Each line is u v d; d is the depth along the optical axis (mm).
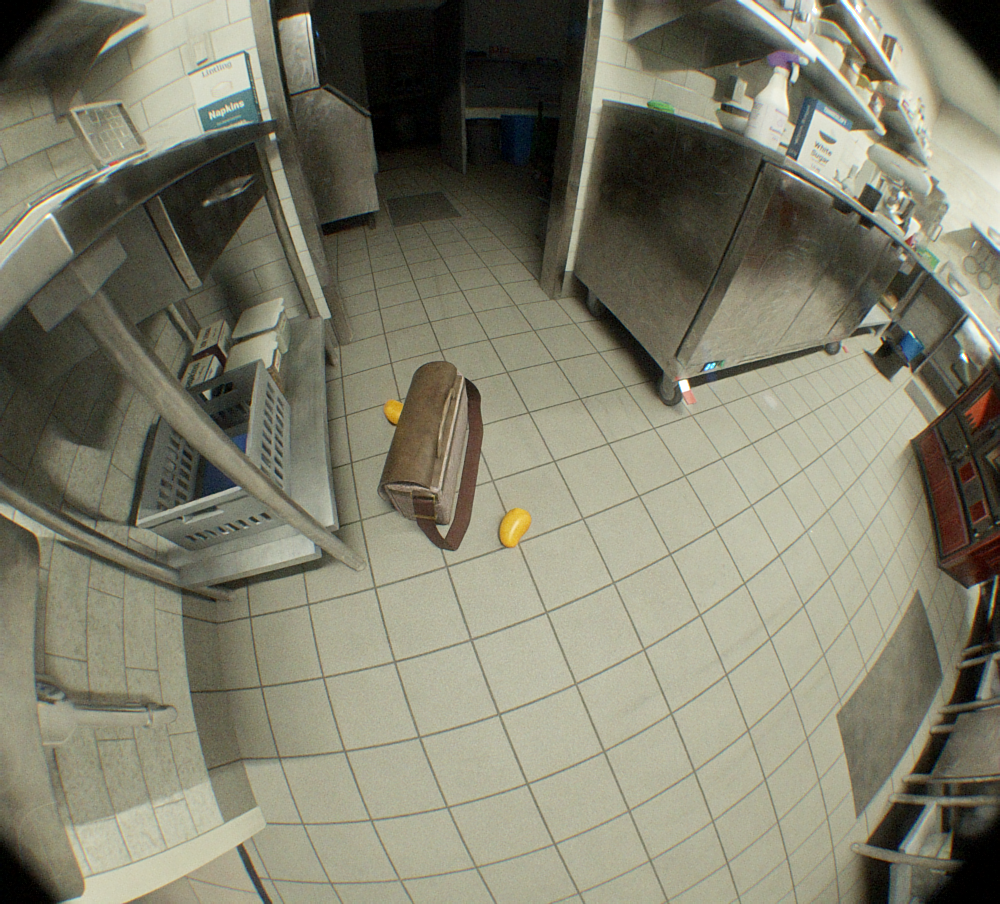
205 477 631
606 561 859
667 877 352
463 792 542
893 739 370
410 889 367
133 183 122
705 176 577
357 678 685
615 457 1034
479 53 2038
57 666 186
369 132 2649
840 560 807
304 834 425
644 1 365
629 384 1205
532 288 1538
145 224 195
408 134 4203
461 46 1662
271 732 576
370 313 1424
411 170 3077
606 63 612
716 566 838
